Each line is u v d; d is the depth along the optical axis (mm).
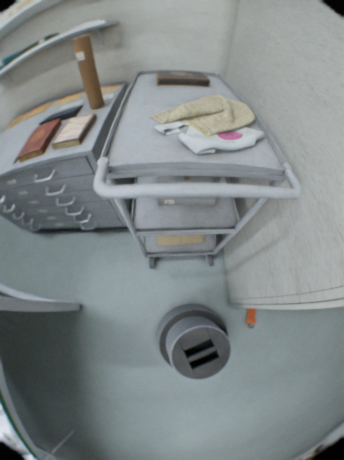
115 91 700
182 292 1028
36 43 246
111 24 361
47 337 839
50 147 506
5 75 397
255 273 684
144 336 906
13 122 705
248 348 854
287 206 464
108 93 696
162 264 1102
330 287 265
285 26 143
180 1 273
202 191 255
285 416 490
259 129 407
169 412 652
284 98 355
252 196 262
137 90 510
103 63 646
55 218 915
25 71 473
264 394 665
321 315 890
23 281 998
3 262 1045
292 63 238
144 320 950
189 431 553
